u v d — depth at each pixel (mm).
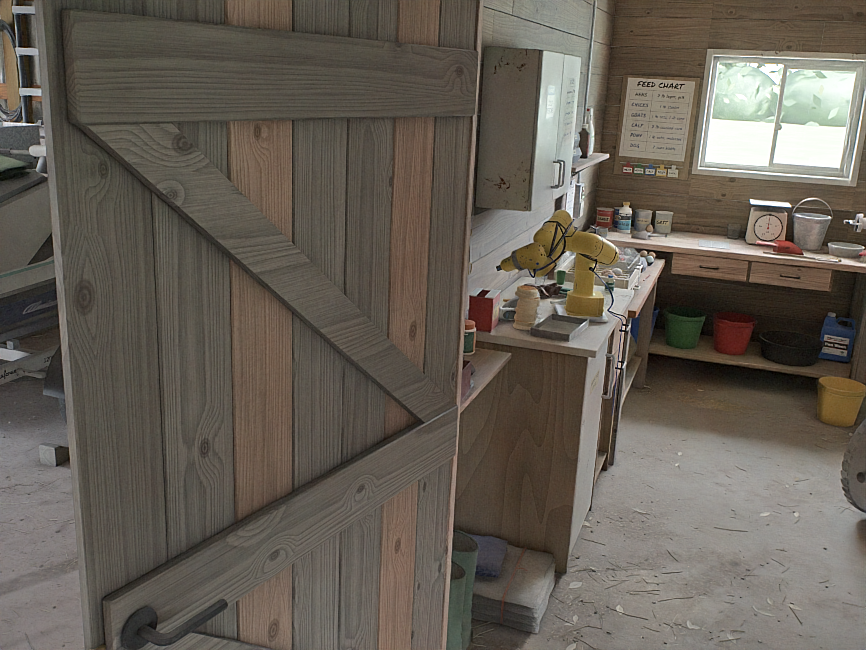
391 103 1525
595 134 5431
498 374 3126
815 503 3883
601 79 5363
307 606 1634
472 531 3327
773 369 5142
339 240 1508
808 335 5393
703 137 5531
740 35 5250
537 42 3724
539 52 2968
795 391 5335
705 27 5307
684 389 5276
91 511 1154
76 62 988
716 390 5285
